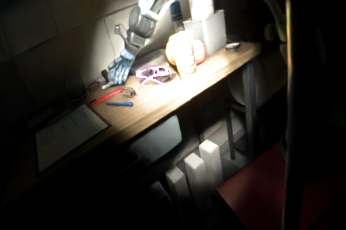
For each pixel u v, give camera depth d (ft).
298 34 0.742
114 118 2.025
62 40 2.890
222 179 3.485
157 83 2.480
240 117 5.646
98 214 3.870
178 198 2.991
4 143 2.725
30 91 2.795
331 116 1.716
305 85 0.813
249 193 1.939
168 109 2.019
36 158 1.808
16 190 1.488
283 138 2.177
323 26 5.547
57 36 2.839
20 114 2.779
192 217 3.263
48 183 1.535
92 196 1.879
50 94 2.961
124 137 1.821
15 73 2.632
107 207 3.948
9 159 2.806
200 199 3.232
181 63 2.161
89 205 1.881
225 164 4.141
